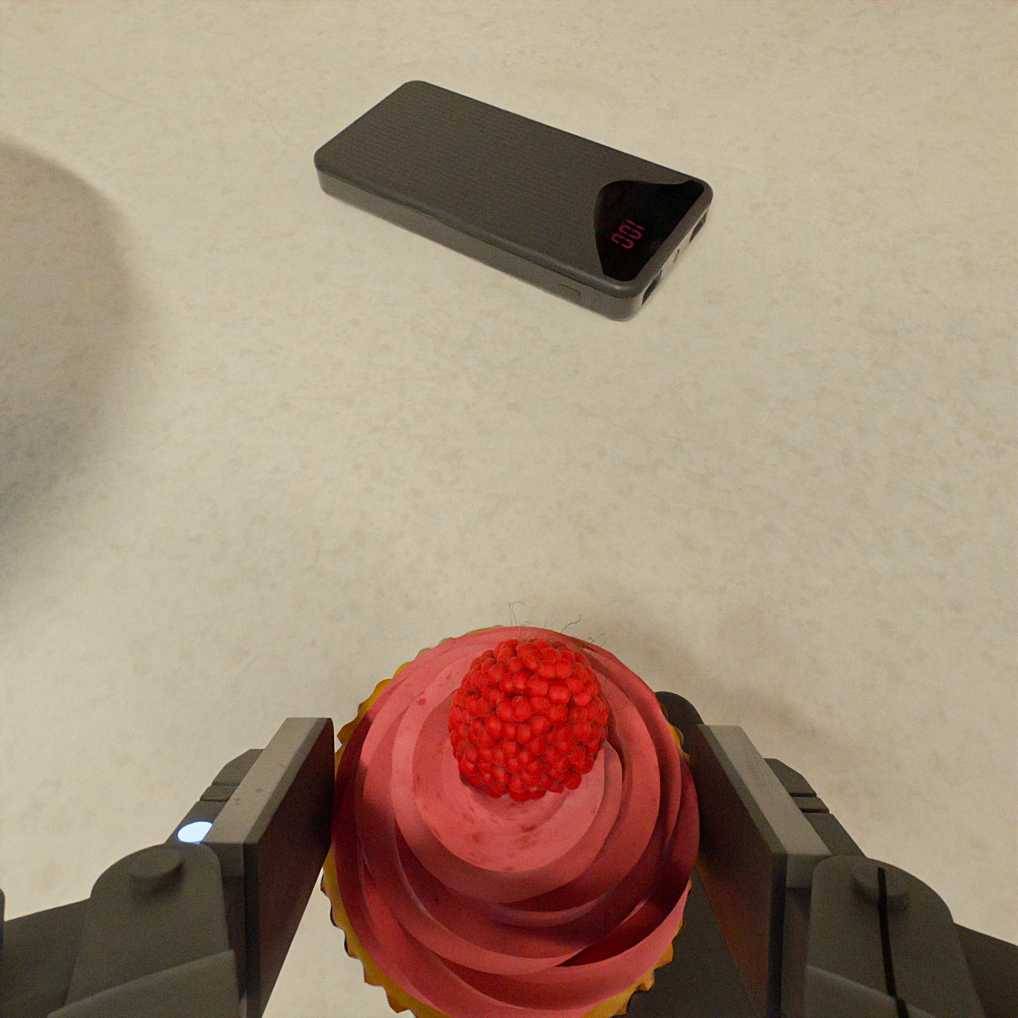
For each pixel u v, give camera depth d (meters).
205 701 0.182
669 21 0.359
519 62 0.340
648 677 0.184
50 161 0.301
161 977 0.058
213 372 0.240
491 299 0.257
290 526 0.208
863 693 0.181
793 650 0.187
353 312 0.254
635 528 0.207
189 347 0.246
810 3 0.365
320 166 0.275
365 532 0.207
